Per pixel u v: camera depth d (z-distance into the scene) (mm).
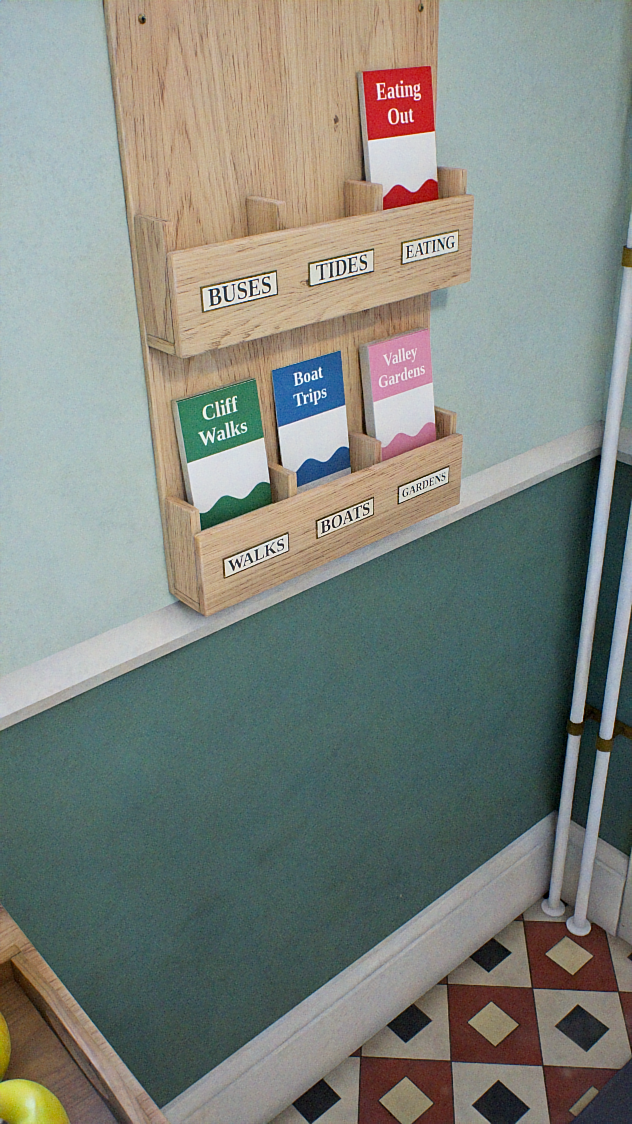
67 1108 744
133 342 970
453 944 1823
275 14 932
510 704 1695
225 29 904
